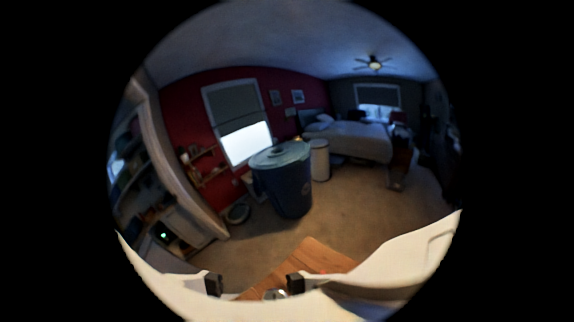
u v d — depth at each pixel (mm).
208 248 968
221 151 1389
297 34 527
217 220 1219
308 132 2391
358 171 1673
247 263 811
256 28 328
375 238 667
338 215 1117
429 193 486
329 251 308
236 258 866
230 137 1451
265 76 1488
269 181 908
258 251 946
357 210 1066
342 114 3577
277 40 637
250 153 1781
